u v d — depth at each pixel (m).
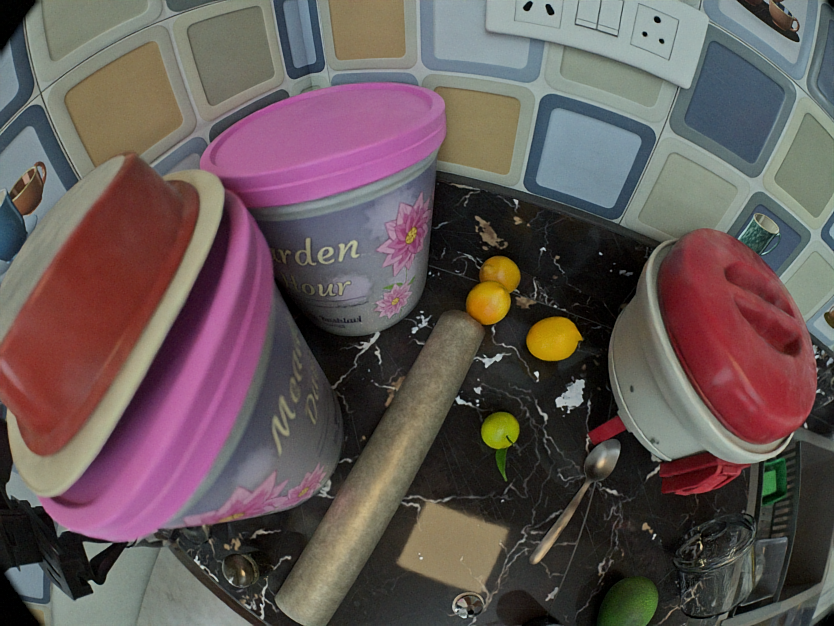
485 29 0.230
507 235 0.445
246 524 0.264
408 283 0.375
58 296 0.054
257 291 0.132
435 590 0.235
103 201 0.073
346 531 0.239
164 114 0.184
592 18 0.167
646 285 0.230
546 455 0.324
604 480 0.299
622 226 0.355
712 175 0.230
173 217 0.122
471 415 0.358
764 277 0.183
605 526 0.264
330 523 0.246
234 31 0.195
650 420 0.228
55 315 0.053
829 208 0.122
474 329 0.382
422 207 0.296
